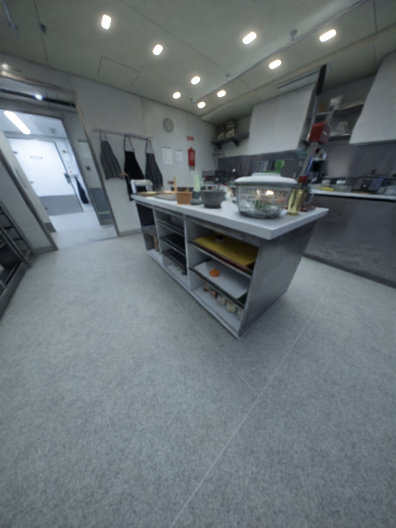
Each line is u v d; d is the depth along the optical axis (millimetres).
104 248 2303
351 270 1750
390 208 1334
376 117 1384
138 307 1244
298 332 1053
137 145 2326
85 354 892
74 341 963
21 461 529
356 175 1832
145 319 1138
